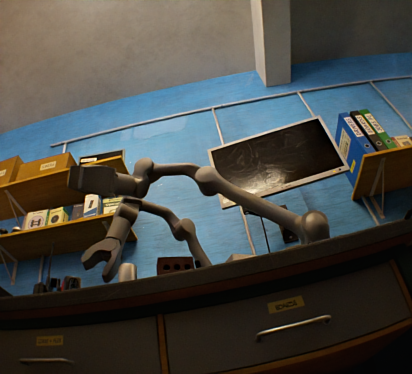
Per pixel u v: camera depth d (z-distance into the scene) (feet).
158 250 5.238
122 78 8.062
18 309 1.970
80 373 1.789
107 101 8.492
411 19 7.488
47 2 6.177
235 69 8.357
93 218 4.850
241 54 8.047
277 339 1.798
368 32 7.841
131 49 7.512
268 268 1.950
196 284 1.952
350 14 7.411
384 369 3.432
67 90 8.016
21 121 8.413
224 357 1.775
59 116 8.496
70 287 2.240
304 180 3.919
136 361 1.820
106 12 6.697
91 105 8.493
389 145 4.597
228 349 1.804
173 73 8.194
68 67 7.542
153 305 2.060
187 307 2.021
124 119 7.824
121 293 1.977
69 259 5.352
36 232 4.897
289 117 6.950
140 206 3.831
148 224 5.615
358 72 7.835
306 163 4.051
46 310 1.999
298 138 4.297
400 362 3.426
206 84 8.310
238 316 1.933
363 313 1.797
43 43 6.917
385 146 4.598
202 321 1.945
